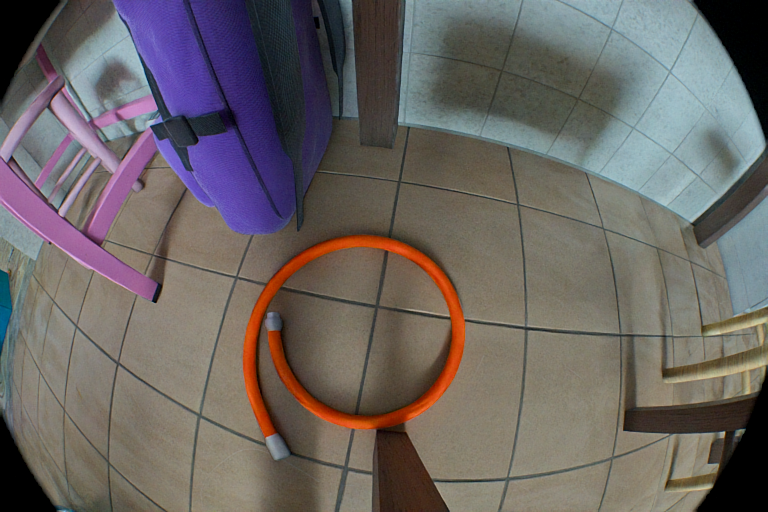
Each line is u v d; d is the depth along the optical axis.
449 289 0.310
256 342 0.290
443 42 0.301
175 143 0.181
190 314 0.309
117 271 0.233
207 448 0.232
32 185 0.201
